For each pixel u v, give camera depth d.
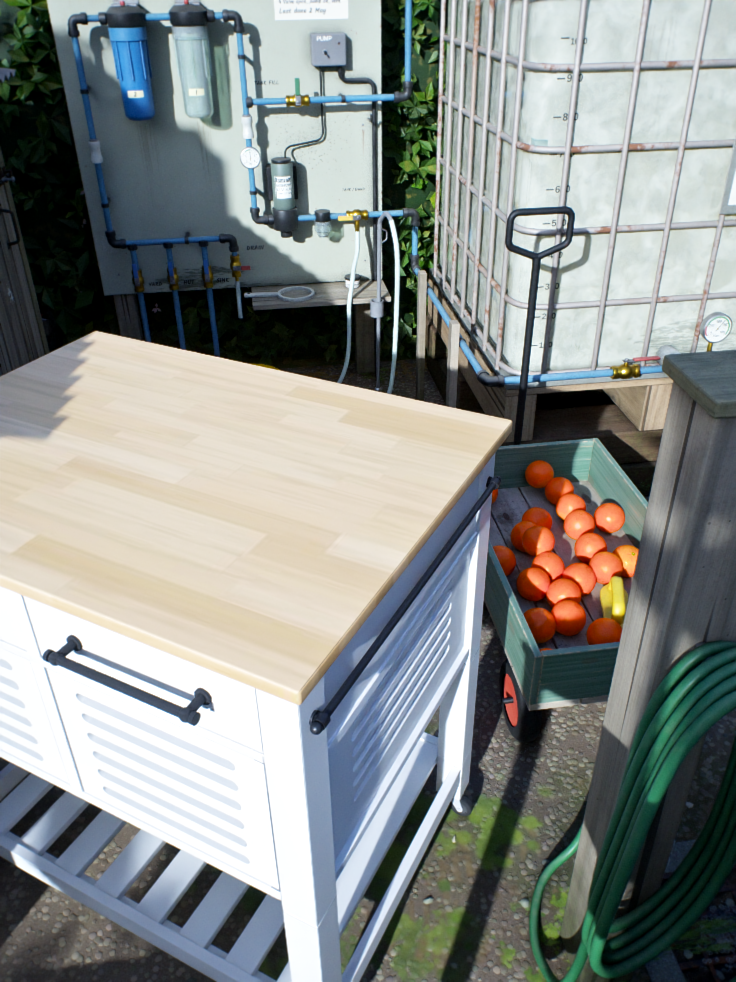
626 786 1.035
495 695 2.005
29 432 1.248
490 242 2.478
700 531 0.902
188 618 0.890
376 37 2.875
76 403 1.329
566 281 2.329
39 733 1.174
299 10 2.796
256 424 1.261
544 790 1.774
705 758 1.840
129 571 0.960
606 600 1.855
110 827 1.521
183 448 1.202
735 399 0.807
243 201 3.103
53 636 1.015
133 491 1.105
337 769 1.027
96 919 1.547
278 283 3.289
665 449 0.937
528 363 2.154
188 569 0.961
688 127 2.127
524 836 1.682
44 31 2.900
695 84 2.070
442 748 1.613
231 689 0.890
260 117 2.957
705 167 2.213
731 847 1.136
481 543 1.337
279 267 3.257
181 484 1.119
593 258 2.305
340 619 0.885
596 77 2.050
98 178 2.899
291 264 3.257
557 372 2.463
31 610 1.008
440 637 1.300
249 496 1.091
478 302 2.763
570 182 2.181
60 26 2.721
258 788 0.966
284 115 2.965
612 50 2.022
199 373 1.421
